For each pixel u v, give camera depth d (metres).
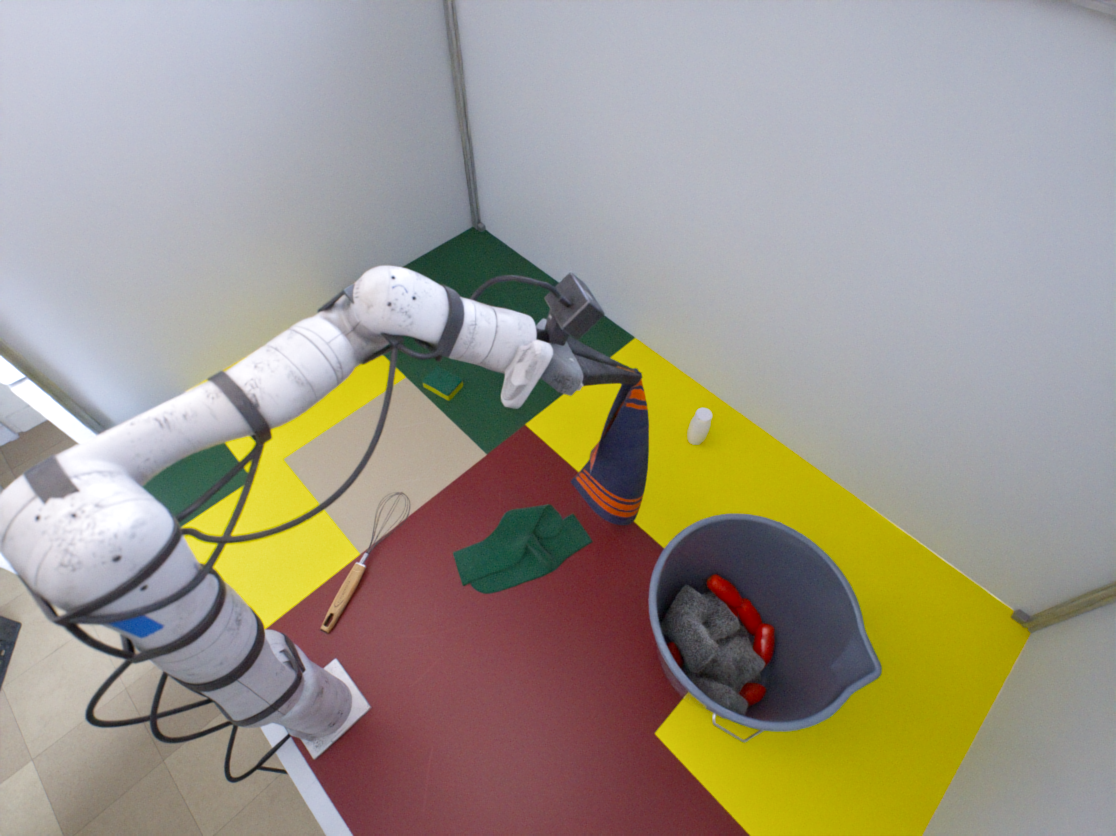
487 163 1.546
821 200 0.926
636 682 1.047
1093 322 0.752
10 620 1.743
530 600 1.128
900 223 0.857
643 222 1.247
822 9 0.770
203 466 1.289
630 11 0.978
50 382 1.157
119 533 0.413
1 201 0.951
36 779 1.550
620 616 1.112
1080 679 0.867
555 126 1.273
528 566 1.163
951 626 1.107
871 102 0.792
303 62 1.149
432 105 1.413
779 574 0.996
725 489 1.268
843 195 0.895
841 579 0.878
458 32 1.324
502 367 0.678
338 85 1.224
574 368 0.696
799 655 0.980
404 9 1.227
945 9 0.679
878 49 0.750
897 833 0.925
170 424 0.485
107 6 0.901
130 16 0.927
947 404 0.972
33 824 1.495
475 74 1.368
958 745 0.995
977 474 1.008
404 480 1.273
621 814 0.936
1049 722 0.855
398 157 1.434
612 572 1.161
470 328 0.633
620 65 1.056
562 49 1.133
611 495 1.045
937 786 0.961
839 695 0.791
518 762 0.975
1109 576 0.940
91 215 1.051
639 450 0.949
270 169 1.229
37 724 1.623
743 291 1.155
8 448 2.126
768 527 0.934
